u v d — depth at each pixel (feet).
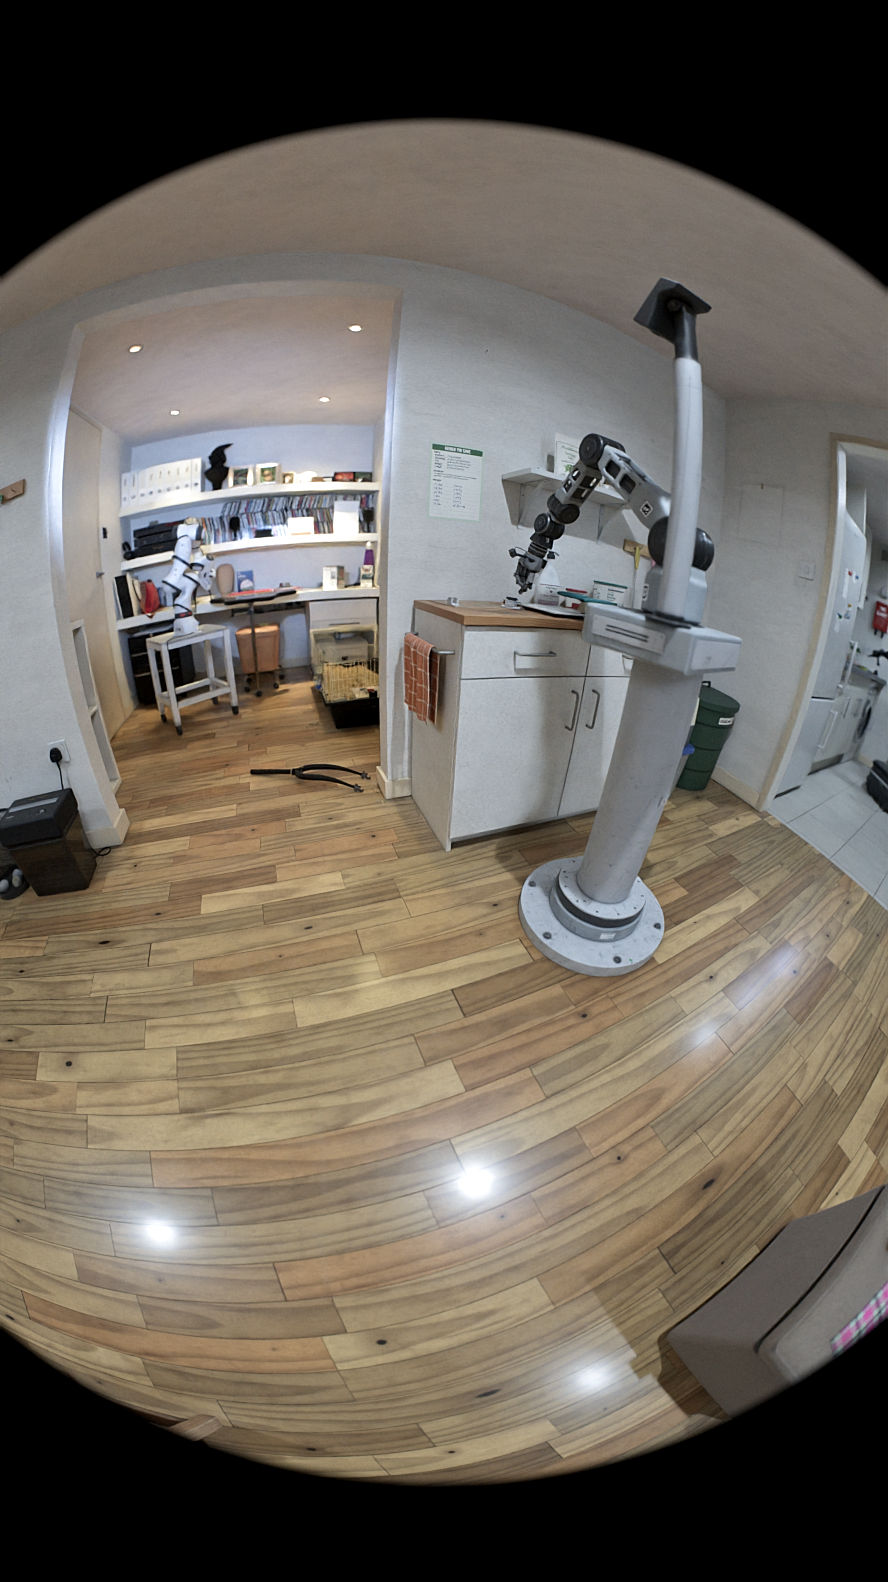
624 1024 3.014
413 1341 0.931
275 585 10.518
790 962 3.349
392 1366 0.737
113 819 4.498
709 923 3.957
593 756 4.946
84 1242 0.890
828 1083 2.053
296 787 6.028
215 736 7.551
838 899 4.099
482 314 2.608
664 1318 0.829
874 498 4.021
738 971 3.360
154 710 8.939
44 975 2.730
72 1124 1.680
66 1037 2.297
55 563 2.747
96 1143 1.644
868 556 5.717
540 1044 2.905
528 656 3.769
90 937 3.281
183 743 7.269
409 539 4.151
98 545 5.995
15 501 1.989
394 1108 2.434
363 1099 2.474
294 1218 1.637
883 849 5.093
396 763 5.659
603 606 2.458
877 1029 2.302
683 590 1.924
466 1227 1.689
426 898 4.281
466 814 4.661
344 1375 0.624
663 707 2.635
